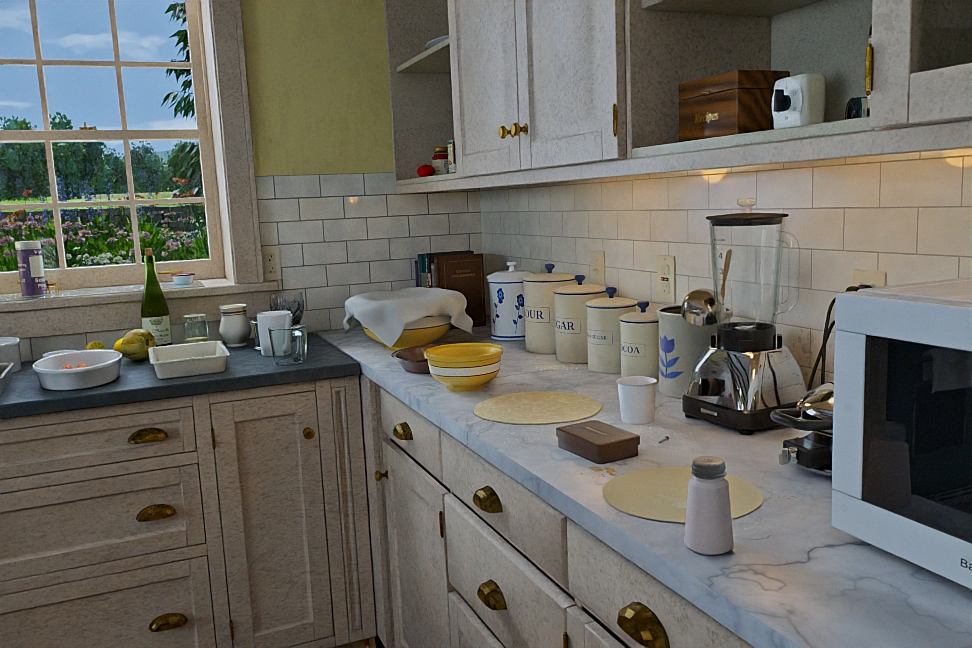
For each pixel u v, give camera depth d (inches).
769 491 45.39
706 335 65.08
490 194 114.75
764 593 33.99
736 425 56.04
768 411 56.03
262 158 106.03
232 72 102.74
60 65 107.38
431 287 108.34
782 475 47.82
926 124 37.08
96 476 80.15
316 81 107.52
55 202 107.45
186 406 82.69
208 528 84.97
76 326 99.32
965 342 31.58
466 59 83.33
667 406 64.38
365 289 113.45
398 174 112.43
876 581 34.59
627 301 76.99
